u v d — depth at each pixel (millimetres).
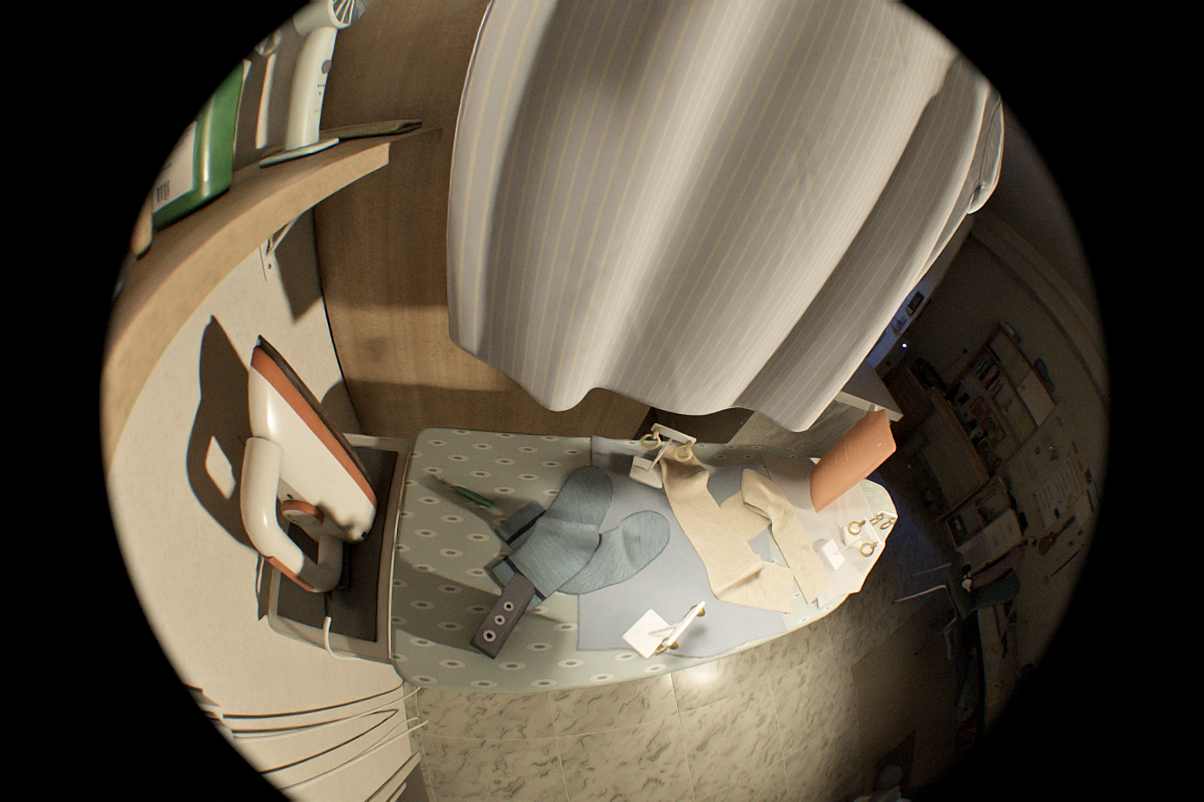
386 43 147
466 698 758
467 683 245
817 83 120
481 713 736
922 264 219
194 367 136
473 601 308
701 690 956
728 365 324
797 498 536
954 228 203
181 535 99
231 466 201
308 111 98
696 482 479
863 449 453
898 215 202
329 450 243
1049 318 925
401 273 397
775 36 102
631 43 109
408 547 322
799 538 476
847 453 489
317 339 398
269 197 66
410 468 386
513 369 298
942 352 2374
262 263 216
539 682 268
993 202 1032
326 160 107
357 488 291
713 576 399
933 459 2440
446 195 332
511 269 232
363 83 180
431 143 234
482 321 261
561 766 659
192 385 135
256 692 113
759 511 483
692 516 457
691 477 484
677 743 785
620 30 103
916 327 2699
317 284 364
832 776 593
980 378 1846
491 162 171
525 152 171
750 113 156
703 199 212
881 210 209
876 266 245
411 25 139
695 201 214
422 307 445
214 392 172
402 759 418
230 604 144
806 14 75
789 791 575
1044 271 791
